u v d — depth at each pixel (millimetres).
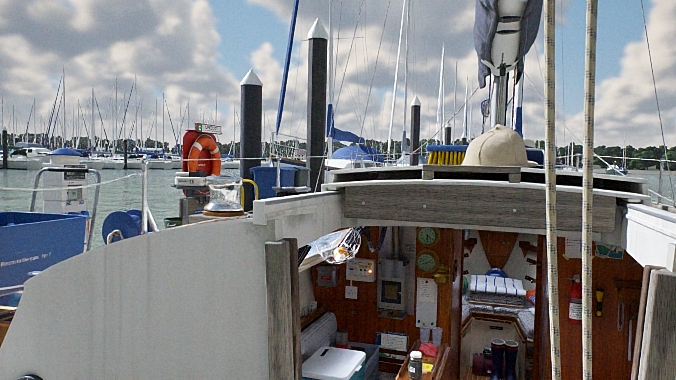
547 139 652
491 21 2037
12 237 2853
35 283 1099
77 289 1066
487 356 4677
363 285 3669
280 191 1451
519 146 1369
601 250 3188
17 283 2913
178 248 987
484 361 4670
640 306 781
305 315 3622
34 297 1101
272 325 910
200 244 972
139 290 1019
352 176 1603
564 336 3276
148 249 1008
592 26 619
